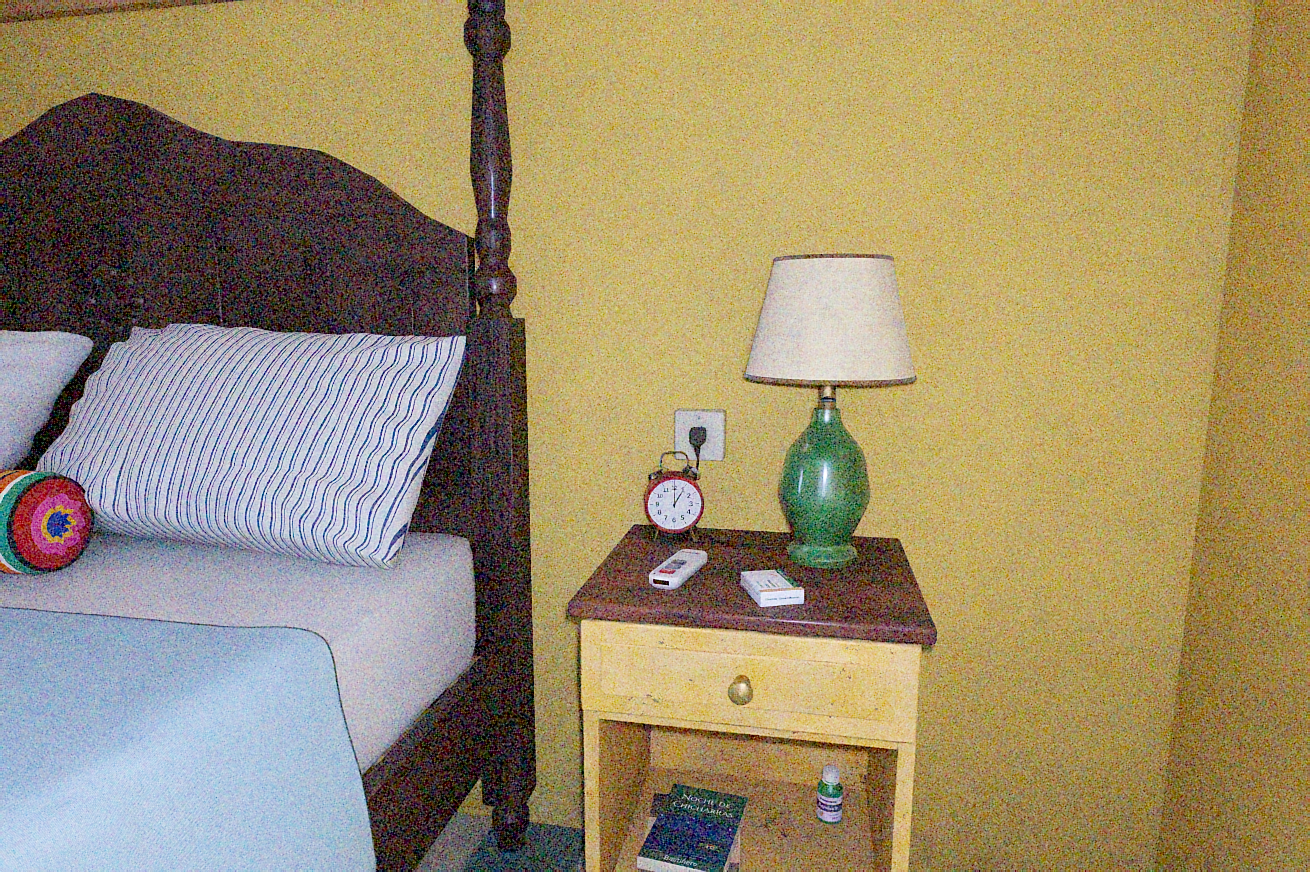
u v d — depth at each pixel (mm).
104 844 600
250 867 735
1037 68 1185
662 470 1283
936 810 1398
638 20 1288
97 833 596
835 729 989
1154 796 1319
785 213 1290
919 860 1419
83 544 1155
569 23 1310
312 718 851
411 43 1368
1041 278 1229
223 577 1113
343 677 932
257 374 1223
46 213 1458
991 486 1293
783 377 1085
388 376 1237
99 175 1432
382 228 1340
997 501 1295
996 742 1358
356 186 1337
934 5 1199
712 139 1294
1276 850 996
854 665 968
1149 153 1173
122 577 1108
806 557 1177
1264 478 1051
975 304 1254
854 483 1144
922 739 1383
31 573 1087
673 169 1314
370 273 1348
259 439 1162
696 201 1315
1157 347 1212
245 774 750
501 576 1374
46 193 1461
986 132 1212
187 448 1162
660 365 1371
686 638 1009
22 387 1379
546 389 1419
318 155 1342
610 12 1294
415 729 1075
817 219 1281
